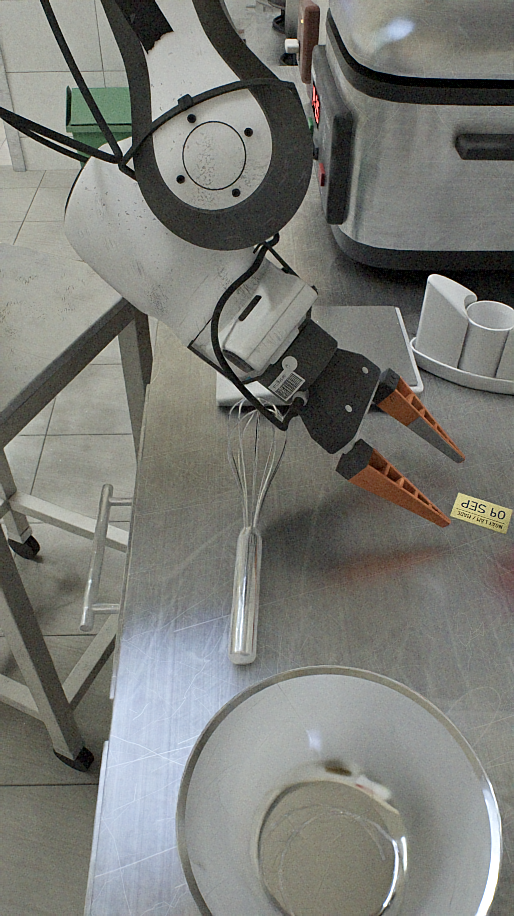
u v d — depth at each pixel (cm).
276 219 40.6
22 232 268.1
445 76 66.9
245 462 62.1
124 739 44.7
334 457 62.6
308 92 121.6
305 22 110.9
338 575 53.7
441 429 59.6
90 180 47.7
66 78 282.5
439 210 76.2
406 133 70.8
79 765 124.4
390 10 68.0
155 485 60.1
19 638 94.9
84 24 269.2
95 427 191.5
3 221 274.4
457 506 58.6
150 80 37.8
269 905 37.8
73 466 181.2
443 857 37.8
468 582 53.3
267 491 57.3
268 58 188.4
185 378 70.3
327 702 42.0
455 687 47.3
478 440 64.3
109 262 49.4
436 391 69.1
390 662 48.6
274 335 45.5
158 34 37.1
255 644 48.1
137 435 113.5
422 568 54.2
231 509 58.3
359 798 42.0
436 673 48.1
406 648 49.4
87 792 124.6
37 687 104.8
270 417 49.5
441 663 48.6
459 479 60.8
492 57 65.8
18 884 114.0
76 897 112.9
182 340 52.5
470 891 34.4
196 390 69.0
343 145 75.5
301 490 59.8
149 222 48.0
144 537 56.2
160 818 41.4
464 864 36.1
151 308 51.2
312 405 52.7
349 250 83.0
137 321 97.9
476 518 57.7
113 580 156.5
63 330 87.1
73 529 142.0
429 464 62.1
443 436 59.3
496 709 46.2
